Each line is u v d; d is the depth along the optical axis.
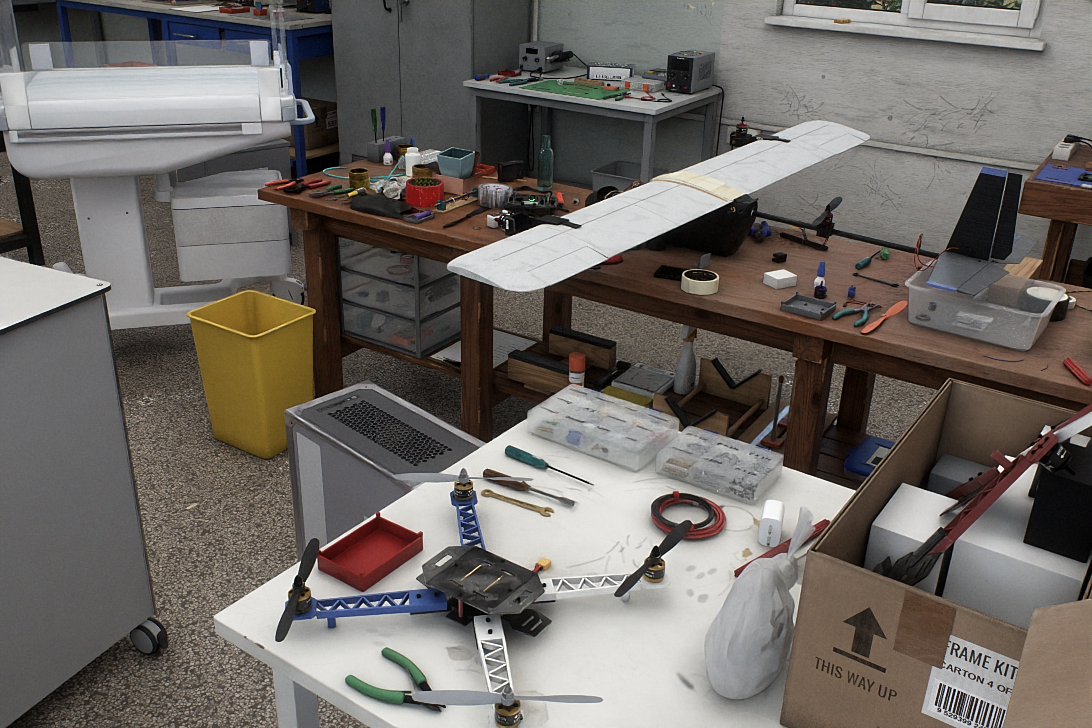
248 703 2.202
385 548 1.444
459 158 3.209
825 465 2.722
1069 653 0.849
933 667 1.025
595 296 2.726
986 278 2.215
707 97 4.759
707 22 4.802
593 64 4.921
